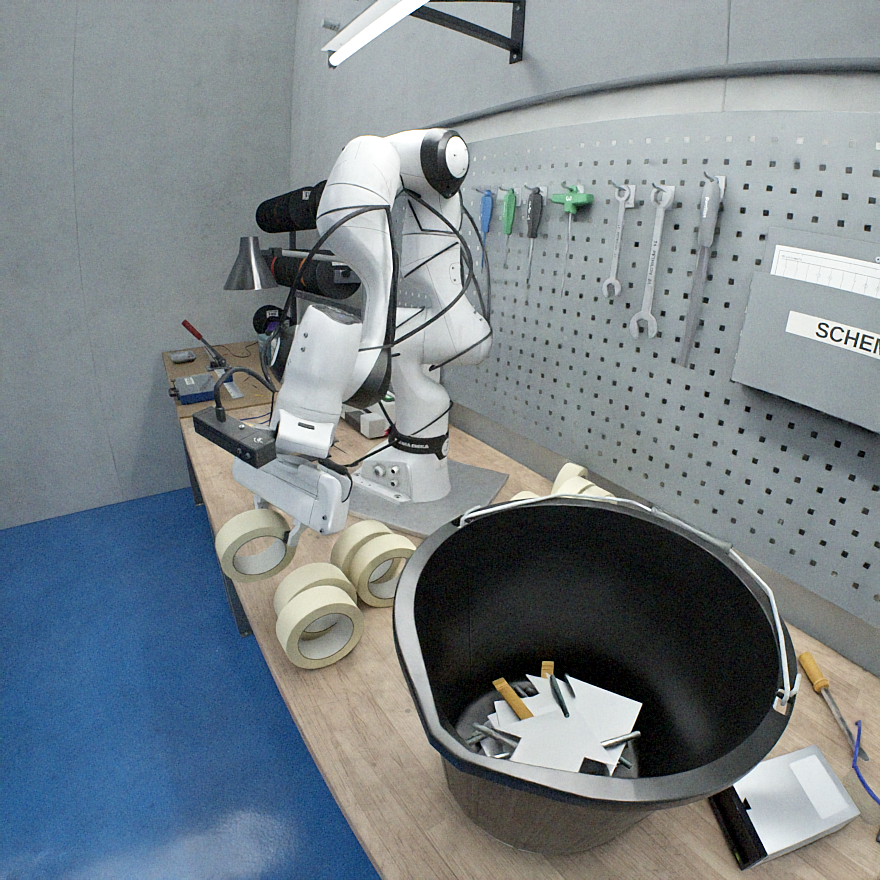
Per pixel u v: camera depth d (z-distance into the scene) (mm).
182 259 2185
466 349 851
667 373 764
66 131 1580
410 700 547
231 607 1771
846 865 304
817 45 444
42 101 1450
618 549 486
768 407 624
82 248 1859
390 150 622
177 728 1270
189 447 1170
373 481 1016
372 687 561
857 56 406
